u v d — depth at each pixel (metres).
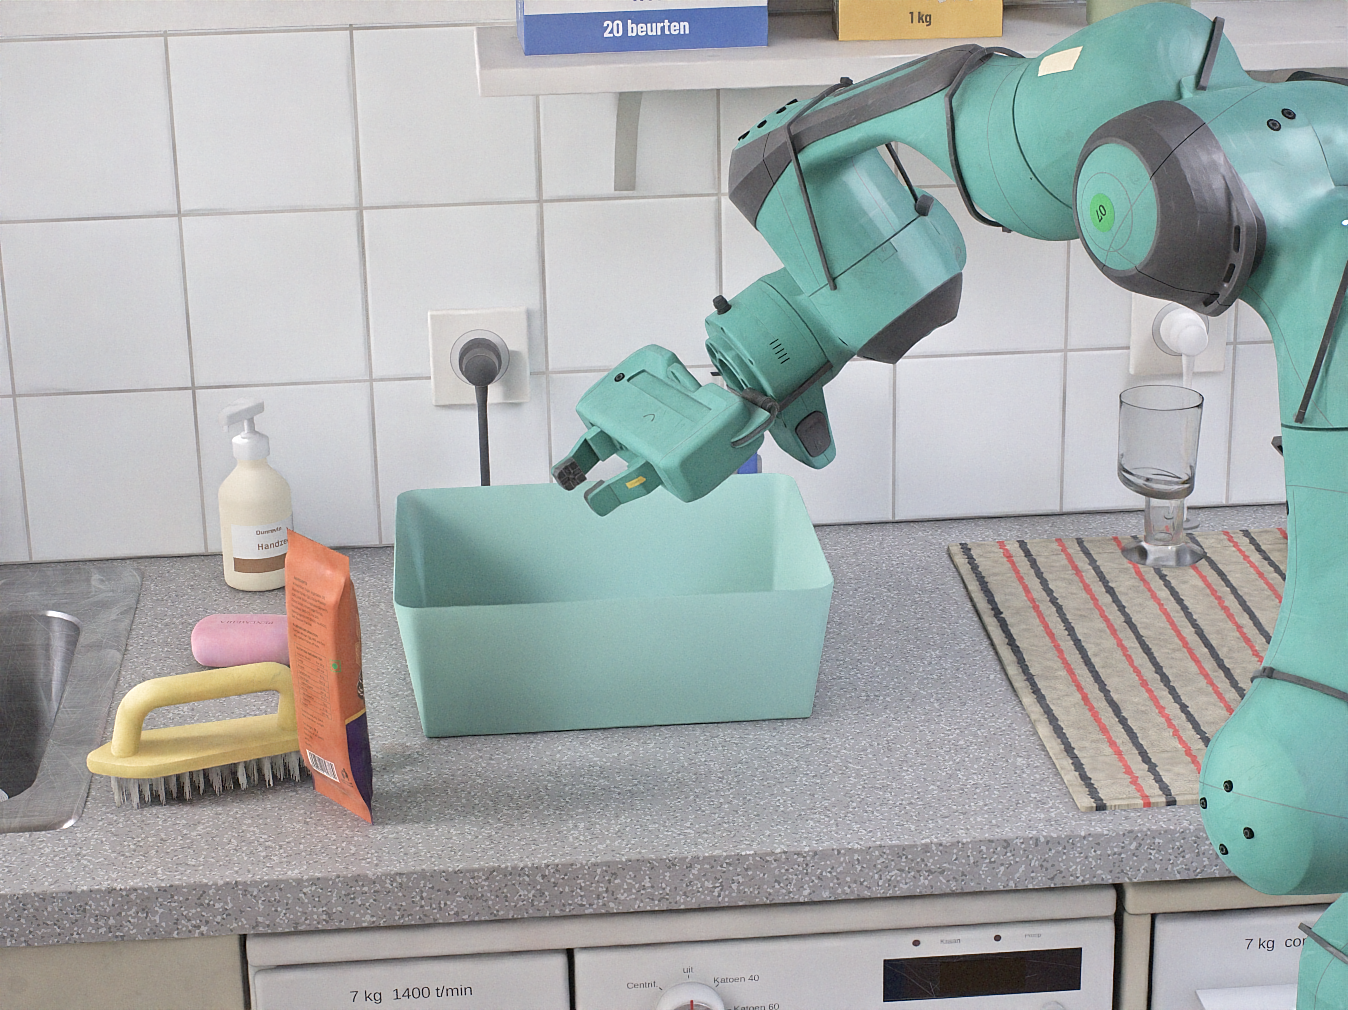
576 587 2.245
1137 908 1.923
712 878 1.855
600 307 2.357
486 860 1.845
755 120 2.315
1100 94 1.557
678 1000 1.891
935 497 2.441
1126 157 1.459
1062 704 2.059
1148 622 2.207
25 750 2.309
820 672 2.134
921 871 1.867
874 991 1.924
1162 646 2.160
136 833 1.892
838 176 1.820
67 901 1.818
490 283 2.341
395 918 1.843
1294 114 1.481
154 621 2.258
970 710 2.062
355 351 2.350
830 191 1.820
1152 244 1.455
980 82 1.669
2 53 2.241
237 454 2.292
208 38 2.252
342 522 2.400
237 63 2.261
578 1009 1.910
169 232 2.302
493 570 2.237
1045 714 2.042
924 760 1.981
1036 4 2.304
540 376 2.372
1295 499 1.464
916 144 1.707
